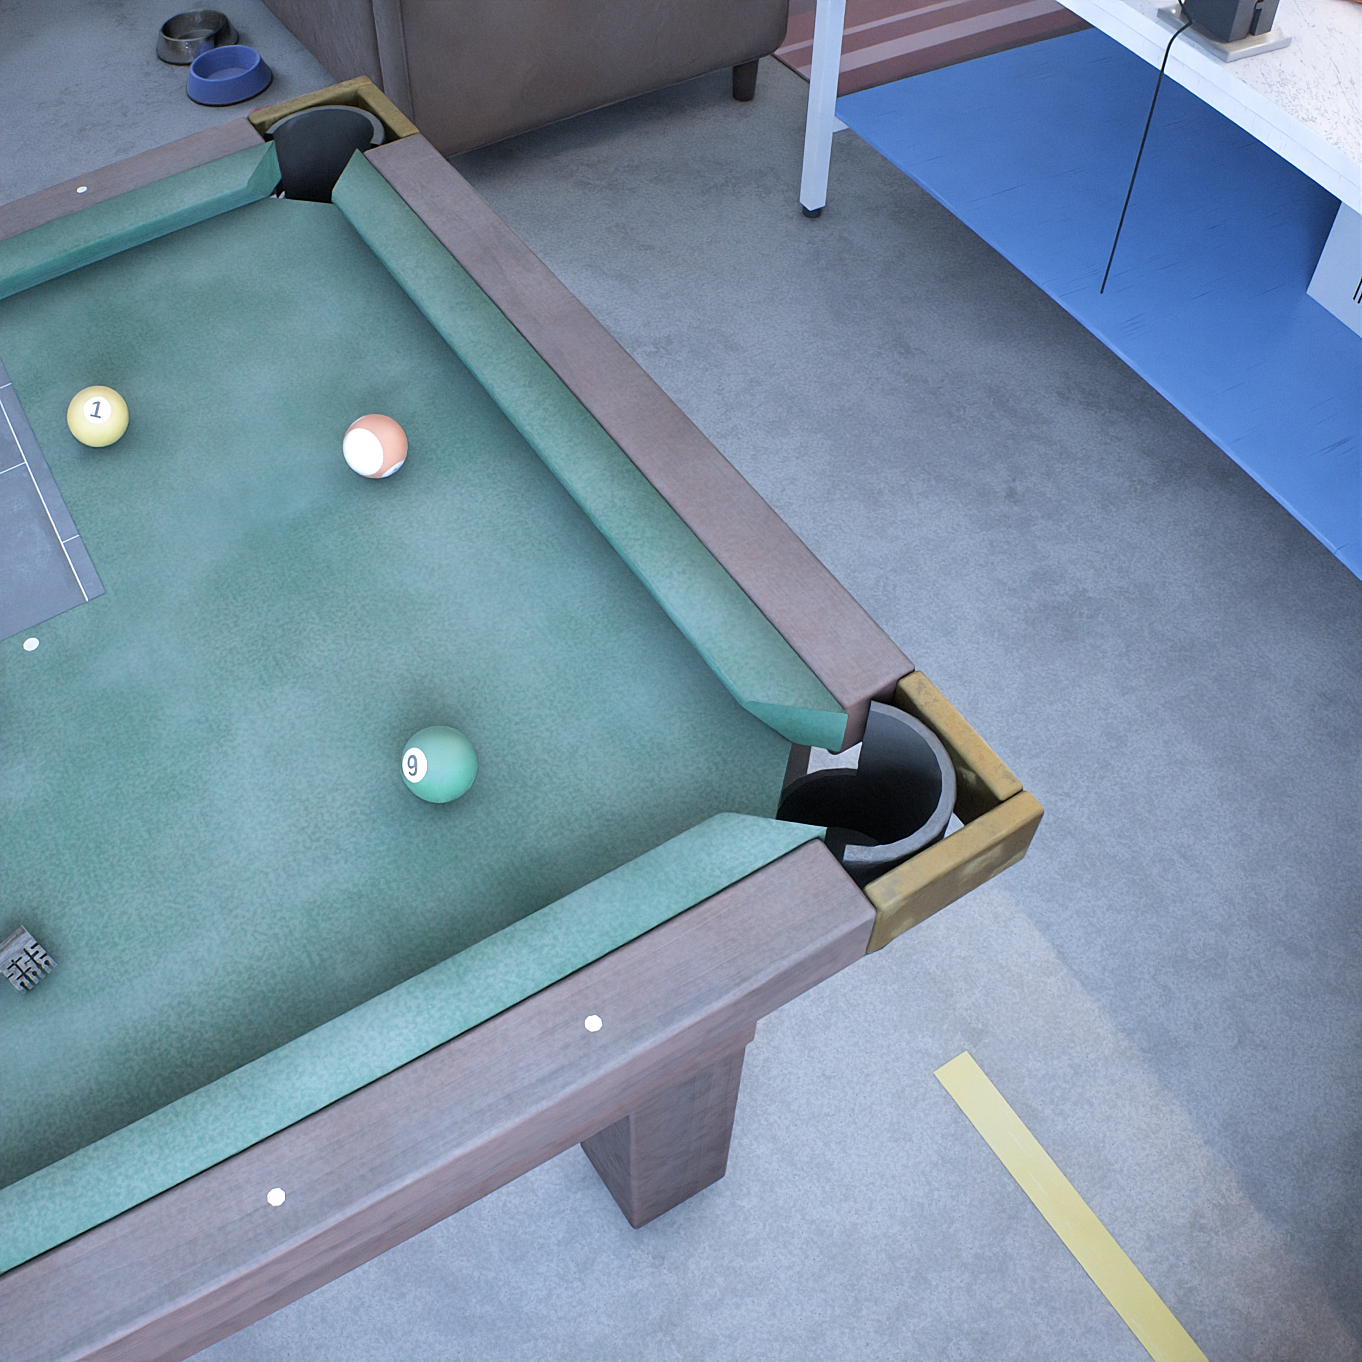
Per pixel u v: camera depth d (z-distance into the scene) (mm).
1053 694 1987
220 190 1300
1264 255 2243
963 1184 1575
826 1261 1524
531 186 2698
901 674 961
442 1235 1538
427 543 1086
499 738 980
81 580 1062
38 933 886
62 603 1048
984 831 887
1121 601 2090
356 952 883
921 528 2172
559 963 833
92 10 3185
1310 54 1650
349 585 1061
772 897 859
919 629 2055
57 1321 699
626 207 2657
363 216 1270
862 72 2959
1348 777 1904
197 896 905
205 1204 741
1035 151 2403
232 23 3115
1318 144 1540
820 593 1001
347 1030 809
